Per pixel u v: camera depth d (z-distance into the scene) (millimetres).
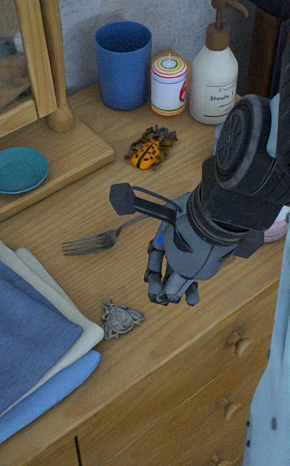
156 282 651
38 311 782
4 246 869
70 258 882
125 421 856
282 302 330
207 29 967
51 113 996
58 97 976
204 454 1138
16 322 780
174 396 911
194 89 1025
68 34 1062
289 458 293
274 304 952
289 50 456
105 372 771
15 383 724
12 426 716
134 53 1000
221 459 1171
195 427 1034
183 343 795
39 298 806
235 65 1000
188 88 1115
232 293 842
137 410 860
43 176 931
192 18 1221
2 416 727
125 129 1049
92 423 752
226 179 510
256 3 1126
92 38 1098
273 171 492
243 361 1003
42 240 902
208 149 1017
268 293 861
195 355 878
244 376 1043
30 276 827
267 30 1133
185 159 1003
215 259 605
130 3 1107
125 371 772
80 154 979
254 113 490
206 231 581
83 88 1149
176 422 971
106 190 962
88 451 837
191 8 1205
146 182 972
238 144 496
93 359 765
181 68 1018
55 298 806
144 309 828
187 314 822
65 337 756
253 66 1201
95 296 841
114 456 898
